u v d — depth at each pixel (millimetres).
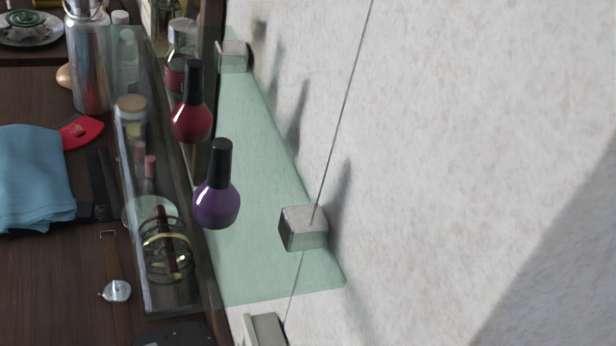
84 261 830
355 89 328
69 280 803
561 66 185
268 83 479
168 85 449
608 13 167
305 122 408
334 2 343
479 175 230
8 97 1061
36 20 1191
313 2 373
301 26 397
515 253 214
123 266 835
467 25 228
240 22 543
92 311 774
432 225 266
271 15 455
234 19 562
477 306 239
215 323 730
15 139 936
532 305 237
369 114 315
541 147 197
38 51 1181
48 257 824
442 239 259
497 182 220
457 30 234
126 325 764
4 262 806
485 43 219
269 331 500
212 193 349
